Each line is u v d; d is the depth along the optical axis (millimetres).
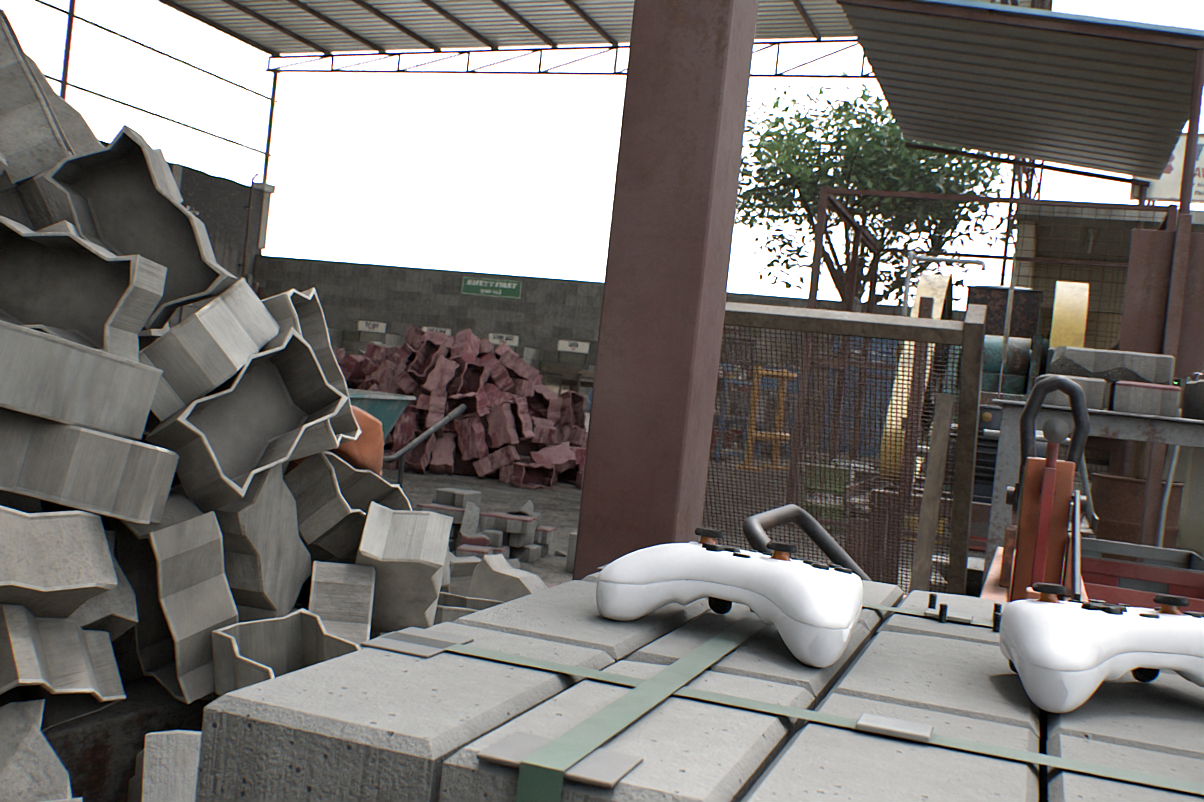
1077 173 10769
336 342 24951
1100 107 8648
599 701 521
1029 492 1494
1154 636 609
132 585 1863
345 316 25322
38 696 1700
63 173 1859
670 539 1893
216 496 1811
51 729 1753
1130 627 610
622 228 1928
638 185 1920
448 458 8387
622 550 1919
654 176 1912
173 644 1927
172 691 1838
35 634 1537
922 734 505
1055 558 1483
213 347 1787
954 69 8540
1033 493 1492
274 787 457
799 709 537
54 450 1610
